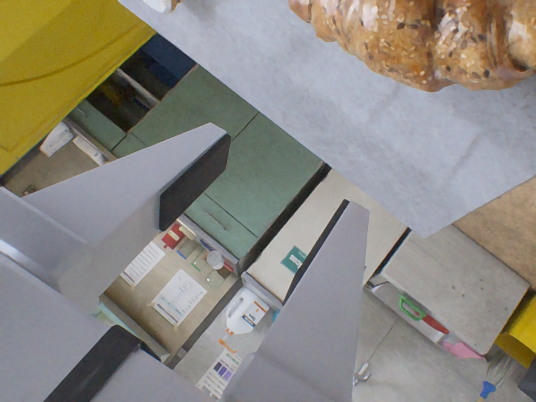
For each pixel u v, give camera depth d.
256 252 2.785
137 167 0.124
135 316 2.784
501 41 0.193
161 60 2.789
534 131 0.261
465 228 2.393
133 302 2.806
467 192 0.356
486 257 2.406
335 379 0.097
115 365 0.072
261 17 0.359
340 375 0.098
